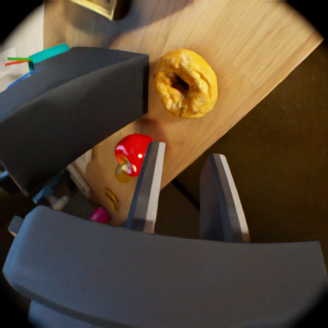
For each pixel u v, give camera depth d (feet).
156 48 0.702
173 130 0.968
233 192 0.243
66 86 0.518
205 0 0.430
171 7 0.519
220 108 0.709
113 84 0.691
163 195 5.282
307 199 2.974
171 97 0.734
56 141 0.605
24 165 0.519
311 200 2.907
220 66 0.590
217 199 0.239
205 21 0.496
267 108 2.657
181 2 0.482
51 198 2.853
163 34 0.632
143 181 0.228
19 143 0.464
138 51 0.769
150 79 0.844
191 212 5.395
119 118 0.841
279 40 0.385
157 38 0.662
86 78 0.567
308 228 3.272
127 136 1.017
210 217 0.251
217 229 0.215
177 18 0.545
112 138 1.464
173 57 0.591
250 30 0.425
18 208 3.443
